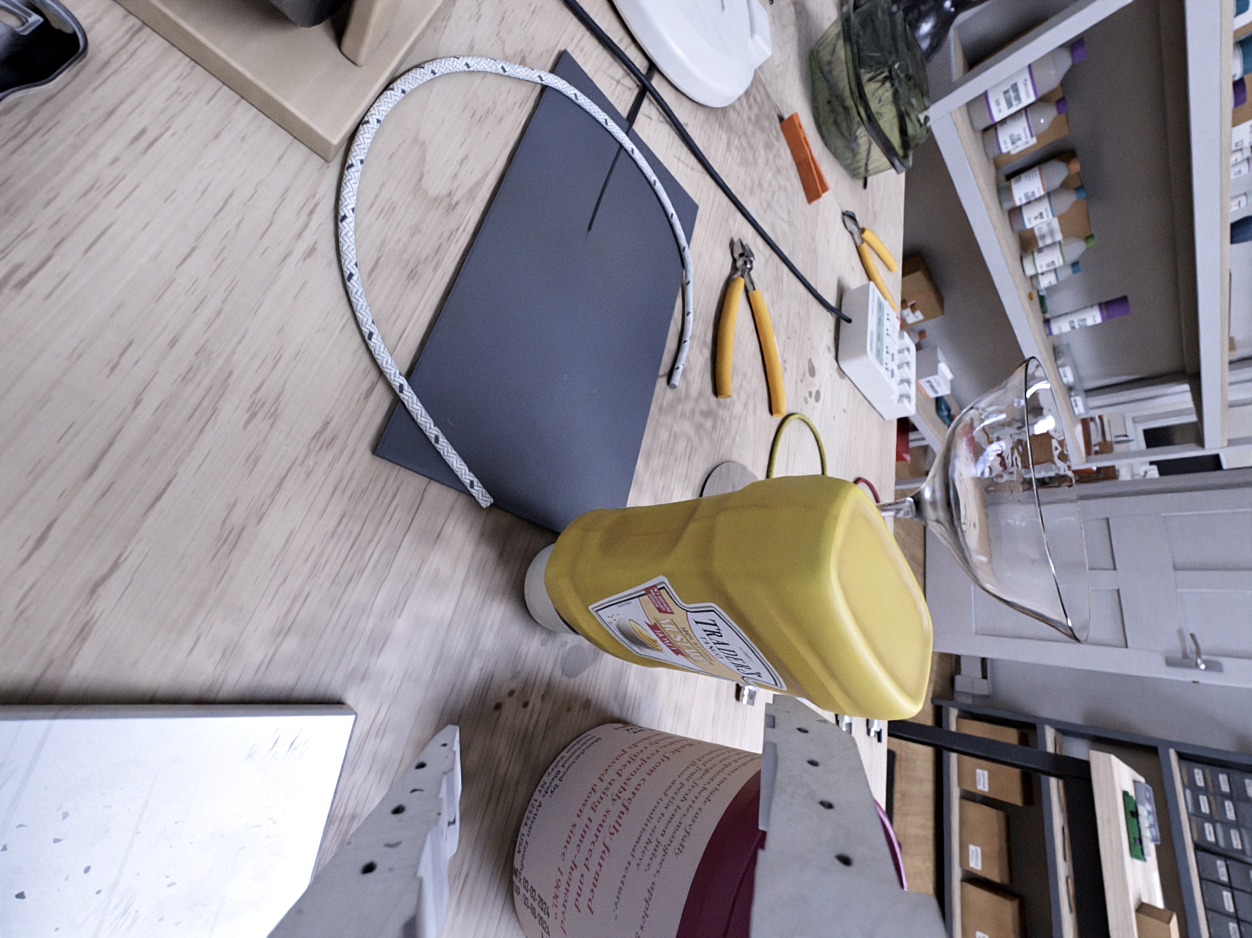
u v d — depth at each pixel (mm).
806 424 410
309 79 168
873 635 111
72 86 137
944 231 1407
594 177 269
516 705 202
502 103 238
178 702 135
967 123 941
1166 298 1430
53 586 123
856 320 469
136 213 142
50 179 132
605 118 275
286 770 140
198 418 146
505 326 218
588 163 268
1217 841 1960
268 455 156
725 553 114
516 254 227
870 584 113
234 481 149
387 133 197
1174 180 1144
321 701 157
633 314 276
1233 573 2020
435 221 206
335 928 54
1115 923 905
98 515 129
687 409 304
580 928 151
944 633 2668
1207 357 1224
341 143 178
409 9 198
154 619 134
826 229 496
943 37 583
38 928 107
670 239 309
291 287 166
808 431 411
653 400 284
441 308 202
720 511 125
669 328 297
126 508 133
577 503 232
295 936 53
